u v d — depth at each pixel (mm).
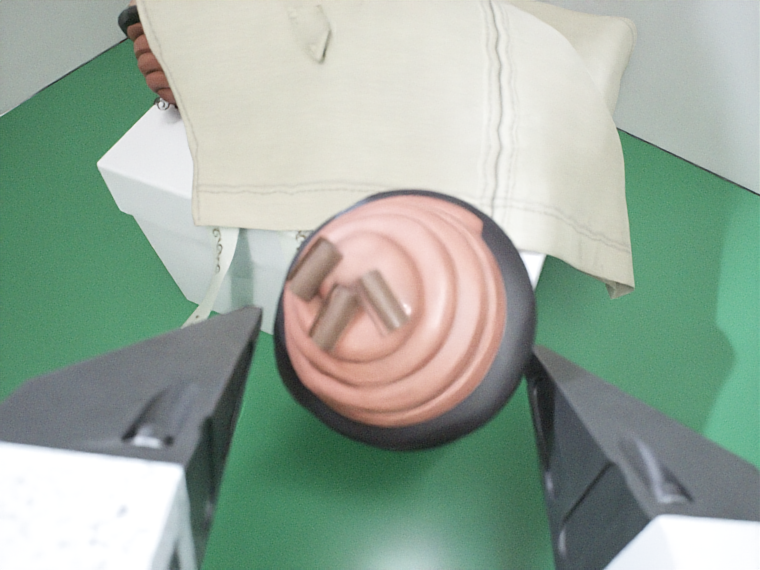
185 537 80
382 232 110
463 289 107
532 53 219
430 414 113
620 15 362
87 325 336
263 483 284
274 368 319
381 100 206
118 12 481
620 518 88
